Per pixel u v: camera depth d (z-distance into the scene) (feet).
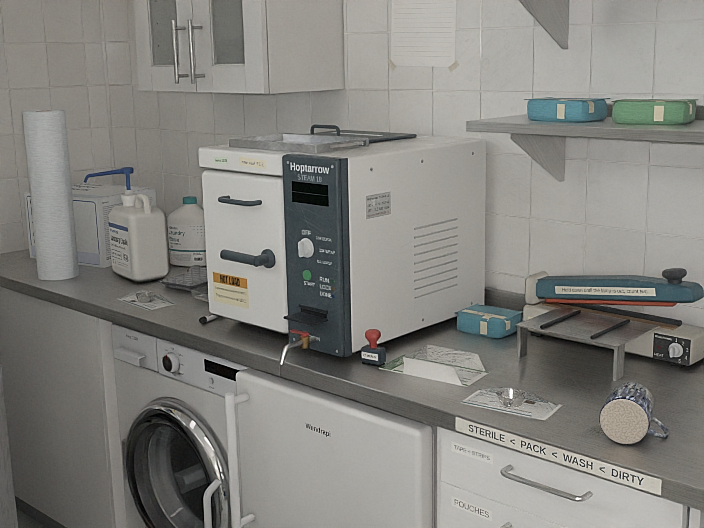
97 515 9.353
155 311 8.154
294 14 8.120
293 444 6.831
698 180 6.559
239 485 7.771
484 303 7.927
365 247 6.668
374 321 6.847
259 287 7.123
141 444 8.532
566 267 7.407
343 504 6.568
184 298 8.564
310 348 6.860
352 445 6.400
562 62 7.122
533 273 7.627
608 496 5.181
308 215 6.618
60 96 10.975
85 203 9.800
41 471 10.036
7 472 7.291
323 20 8.376
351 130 8.226
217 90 8.409
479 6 7.541
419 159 6.969
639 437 5.178
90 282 9.241
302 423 6.721
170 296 8.645
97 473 9.205
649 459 5.053
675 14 6.468
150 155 10.980
